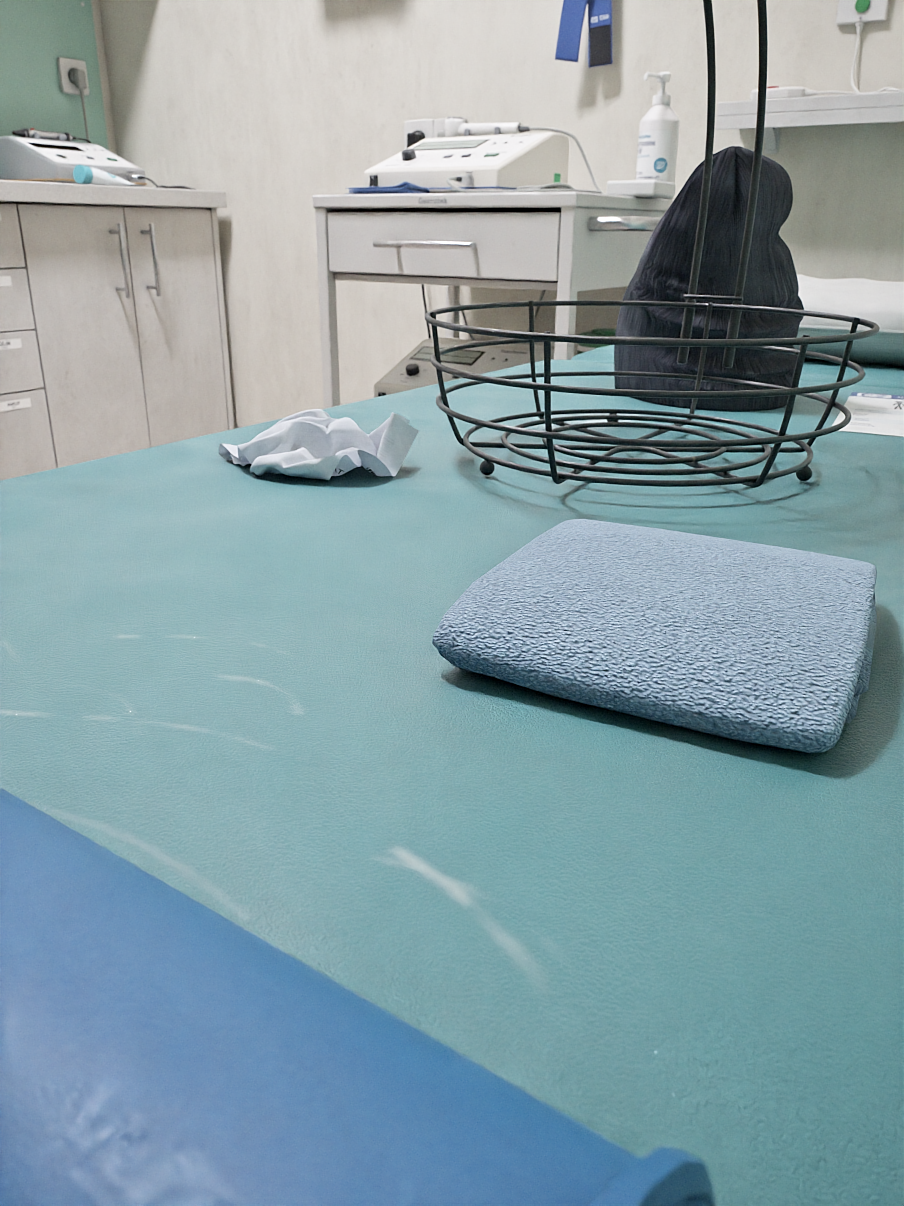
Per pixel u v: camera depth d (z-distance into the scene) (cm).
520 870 22.8
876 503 54.1
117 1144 9.4
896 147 162.6
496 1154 10.0
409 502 53.3
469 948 20.3
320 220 171.2
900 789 26.3
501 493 55.3
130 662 33.5
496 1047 17.9
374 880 22.4
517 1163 9.9
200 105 242.7
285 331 250.8
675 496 55.1
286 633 36.0
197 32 236.1
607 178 191.5
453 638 32.0
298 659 33.8
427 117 209.0
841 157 167.6
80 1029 10.8
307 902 21.7
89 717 29.7
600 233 154.0
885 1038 18.2
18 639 35.2
